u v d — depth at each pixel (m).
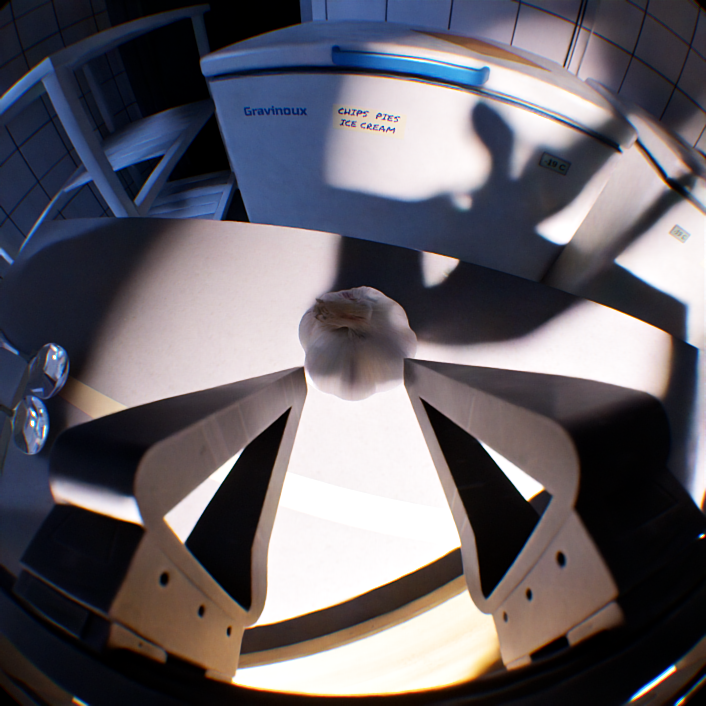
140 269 0.181
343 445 0.133
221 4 0.923
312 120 0.459
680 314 0.495
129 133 0.862
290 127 0.480
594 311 0.166
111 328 0.160
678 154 0.258
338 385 0.114
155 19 0.378
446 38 0.388
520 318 0.162
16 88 0.163
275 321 0.161
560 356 0.151
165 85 1.046
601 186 0.379
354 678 0.072
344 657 0.077
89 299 0.172
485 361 0.150
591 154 0.338
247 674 0.071
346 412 0.139
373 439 0.134
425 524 0.116
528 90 0.297
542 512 0.115
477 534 0.052
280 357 0.152
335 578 0.106
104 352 0.153
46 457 0.120
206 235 0.193
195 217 1.146
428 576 0.106
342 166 0.540
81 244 0.201
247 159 0.567
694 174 0.236
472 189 0.500
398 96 0.383
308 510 0.120
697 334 0.505
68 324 0.163
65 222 0.223
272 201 0.668
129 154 0.748
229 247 0.186
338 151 0.510
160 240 0.194
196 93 1.255
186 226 0.199
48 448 0.123
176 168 1.441
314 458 0.130
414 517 0.118
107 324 0.162
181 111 0.897
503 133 0.381
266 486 0.065
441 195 0.536
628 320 0.163
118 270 0.182
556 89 0.276
